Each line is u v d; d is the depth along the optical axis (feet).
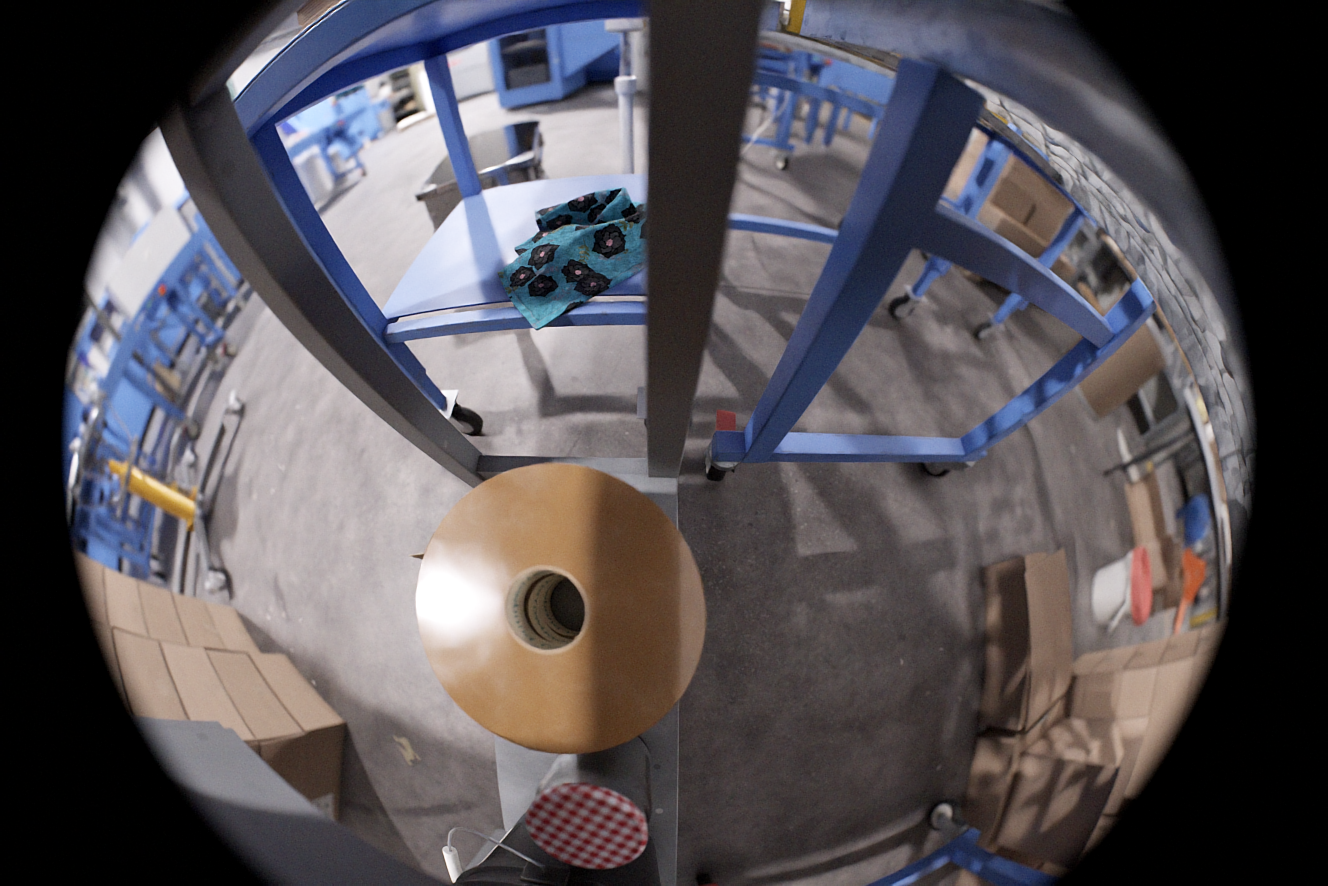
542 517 1.022
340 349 0.691
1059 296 0.547
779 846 1.110
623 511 1.040
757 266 3.401
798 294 3.225
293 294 0.472
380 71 0.622
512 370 2.703
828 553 2.112
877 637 1.833
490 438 2.427
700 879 0.916
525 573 0.944
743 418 2.549
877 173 0.500
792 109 3.733
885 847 0.912
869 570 2.049
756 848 1.120
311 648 1.518
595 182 1.985
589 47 6.747
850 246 0.682
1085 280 4.641
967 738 1.306
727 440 1.773
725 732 1.598
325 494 2.135
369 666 1.580
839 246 0.734
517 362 2.740
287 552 1.844
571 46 6.604
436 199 2.501
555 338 2.857
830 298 0.823
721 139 0.345
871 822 1.100
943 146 0.343
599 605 0.914
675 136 0.344
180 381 2.880
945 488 2.318
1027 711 0.953
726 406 2.590
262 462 2.202
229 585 1.498
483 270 1.517
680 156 0.373
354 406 2.536
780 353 2.846
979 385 2.865
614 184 1.962
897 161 0.424
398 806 1.024
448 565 0.935
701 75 0.258
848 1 0.285
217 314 4.047
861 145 7.534
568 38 6.248
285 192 0.505
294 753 0.656
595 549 0.986
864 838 1.022
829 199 4.537
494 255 1.576
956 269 4.033
